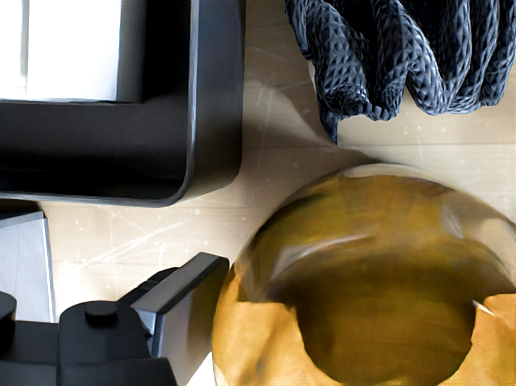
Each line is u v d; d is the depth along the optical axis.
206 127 0.133
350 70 0.145
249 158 0.174
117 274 0.185
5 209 0.195
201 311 0.103
